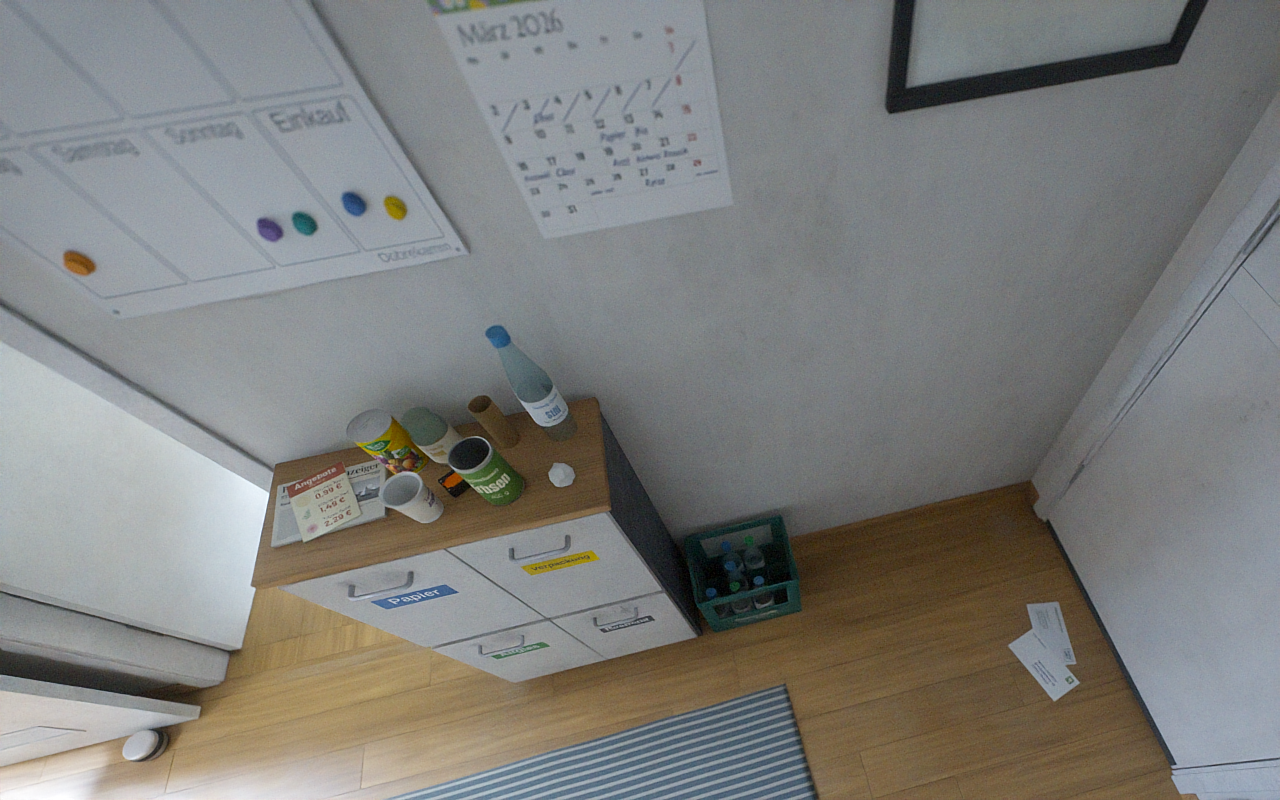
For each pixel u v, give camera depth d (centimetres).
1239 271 99.7
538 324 90.2
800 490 157.5
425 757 160.1
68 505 139.3
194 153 60.5
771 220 84.5
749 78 67.8
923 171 83.7
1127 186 95.1
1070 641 169.9
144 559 153.7
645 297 90.8
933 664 167.9
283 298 76.8
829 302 101.1
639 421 116.2
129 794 157.9
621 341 97.2
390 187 67.8
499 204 73.2
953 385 132.1
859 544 186.5
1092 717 159.9
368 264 75.0
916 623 173.8
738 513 160.2
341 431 99.3
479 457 91.7
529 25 58.5
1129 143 88.1
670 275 88.4
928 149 80.9
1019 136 82.6
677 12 60.5
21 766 162.2
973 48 70.3
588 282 86.0
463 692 168.2
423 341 87.8
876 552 185.0
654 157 72.5
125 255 67.2
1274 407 99.4
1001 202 91.7
